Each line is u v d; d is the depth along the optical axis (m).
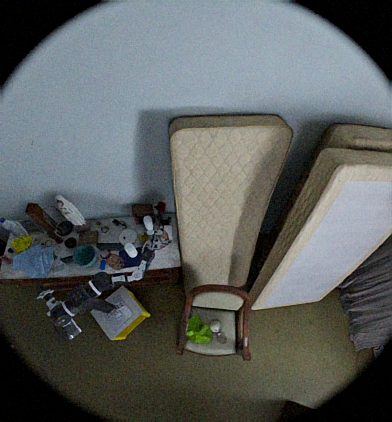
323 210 1.095
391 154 1.032
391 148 1.046
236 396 1.761
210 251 1.795
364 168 0.905
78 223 1.648
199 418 1.635
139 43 0.772
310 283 1.834
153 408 1.663
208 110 1.097
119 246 1.609
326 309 2.255
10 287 2.145
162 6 0.661
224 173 1.229
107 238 1.741
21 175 1.276
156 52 0.814
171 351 1.964
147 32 0.740
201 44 0.809
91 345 1.929
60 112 0.969
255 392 1.783
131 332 2.035
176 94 0.996
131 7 0.644
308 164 1.503
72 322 1.127
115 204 1.722
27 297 2.112
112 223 1.823
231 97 1.046
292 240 1.324
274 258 1.597
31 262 1.555
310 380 1.838
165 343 2.002
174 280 2.174
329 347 2.022
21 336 1.869
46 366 1.748
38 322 1.984
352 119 1.239
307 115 1.190
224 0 0.662
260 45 0.832
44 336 1.915
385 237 1.401
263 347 2.022
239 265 2.022
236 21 0.739
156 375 1.833
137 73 0.879
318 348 2.019
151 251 1.229
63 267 1.573
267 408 1.694
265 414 1.659
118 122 1.082
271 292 1.869
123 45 0.767
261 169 1.244
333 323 2.167
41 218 1.555
